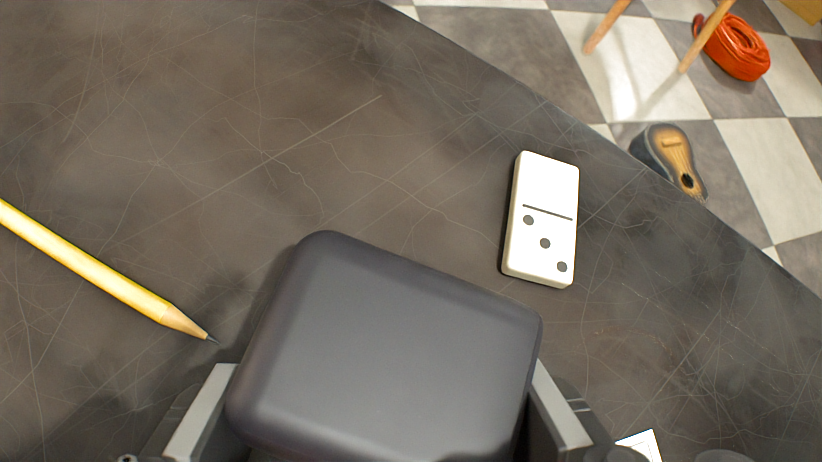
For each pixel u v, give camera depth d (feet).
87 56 0.537
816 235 4.174
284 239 0.494
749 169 4.311
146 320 0.430
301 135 0.550
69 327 0.409
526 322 0.337
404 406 0.294
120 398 0.394
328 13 0.642
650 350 0.525
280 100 0.565
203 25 0.592
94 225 0.455
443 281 0.340
